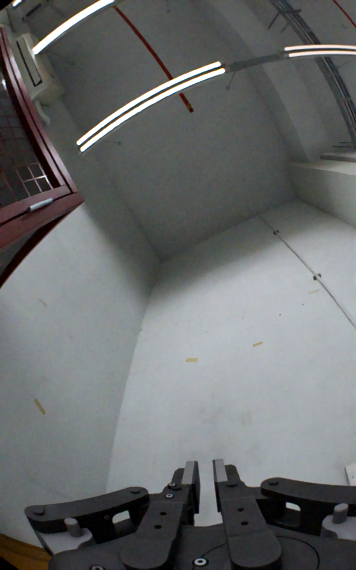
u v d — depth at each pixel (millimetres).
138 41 1099
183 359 1056
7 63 150
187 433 706
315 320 851
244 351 920
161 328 1368
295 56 849
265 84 1279
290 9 564
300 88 1174
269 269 1315
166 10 855
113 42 1055
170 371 1027
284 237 1536
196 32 1084
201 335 1140
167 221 2170
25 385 540
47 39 522
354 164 1053
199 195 2045
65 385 720
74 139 1441
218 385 838
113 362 1078
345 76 1230
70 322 910
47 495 326
